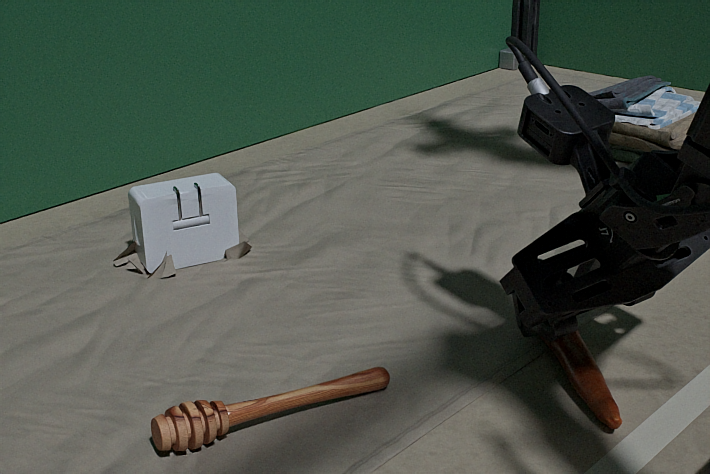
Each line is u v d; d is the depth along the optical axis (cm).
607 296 61.1
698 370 67.7
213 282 81.2
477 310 76.0
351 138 117.0
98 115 98.8
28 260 85.8
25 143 93.6
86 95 97.2
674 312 75.5
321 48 119.7
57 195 97.7
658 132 104.3
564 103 56.7
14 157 93.2
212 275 82.4
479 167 106.8
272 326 74.1
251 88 113.0
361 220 93.2
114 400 65.0
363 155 111.1
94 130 98.9
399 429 61.4
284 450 59.6
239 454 59.3
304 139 117.2
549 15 147.0
